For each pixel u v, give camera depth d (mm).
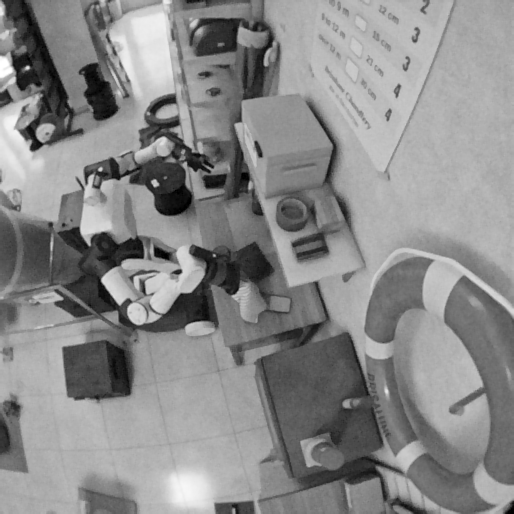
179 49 1471
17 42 2067
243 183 2454
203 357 2113
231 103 1590
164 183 2438
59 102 3009
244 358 2108
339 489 973
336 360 1139
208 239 1620
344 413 1042
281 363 1142
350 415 1036
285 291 1486
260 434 1860
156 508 1581
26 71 2465
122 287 1083
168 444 1821
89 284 2014
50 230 1410
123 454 1767
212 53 1399
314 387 1095
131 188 2805
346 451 970
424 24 396
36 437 1757
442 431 601
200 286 2153
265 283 1507
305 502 954
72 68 2861
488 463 297
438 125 480
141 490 1643
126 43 4371
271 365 1139
